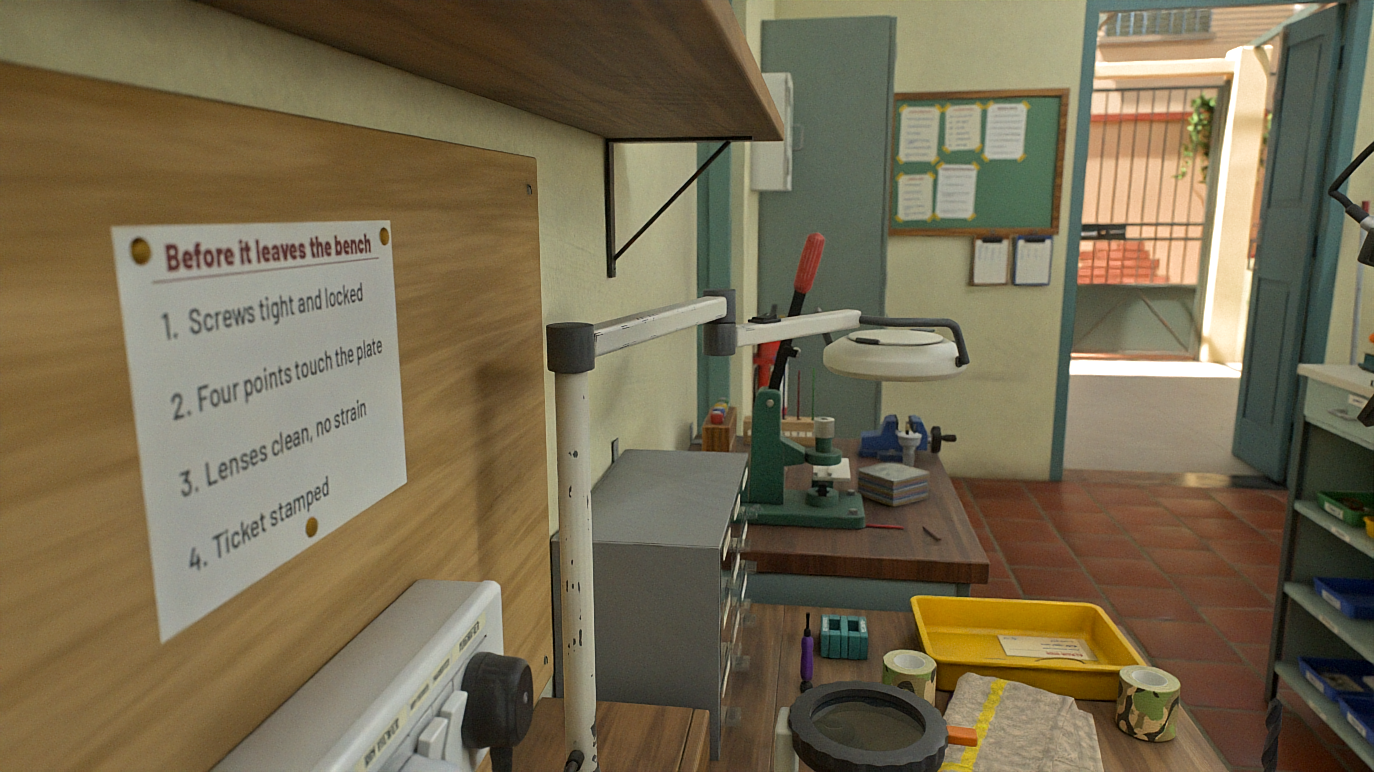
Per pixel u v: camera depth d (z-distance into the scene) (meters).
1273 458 4.410
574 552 0.614
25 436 0.262
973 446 4.452
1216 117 7.434
